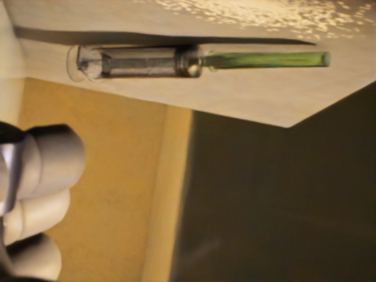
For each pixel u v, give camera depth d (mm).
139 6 306
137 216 1148
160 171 1093
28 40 396
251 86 413
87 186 1143
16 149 132
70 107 1151
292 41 317
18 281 82
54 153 141
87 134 1150
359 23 280
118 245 1140
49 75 480
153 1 297
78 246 1133
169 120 1076
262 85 406
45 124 1144
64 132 145
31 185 138
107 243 1138
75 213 1137
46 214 163
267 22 298
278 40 319
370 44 302
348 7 265
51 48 406
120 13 320
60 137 143
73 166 144
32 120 1142
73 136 146
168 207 880
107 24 340
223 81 413
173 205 825
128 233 1144
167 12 307
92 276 1131
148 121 1164
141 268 1141
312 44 316
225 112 501
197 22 314
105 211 1143
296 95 415
